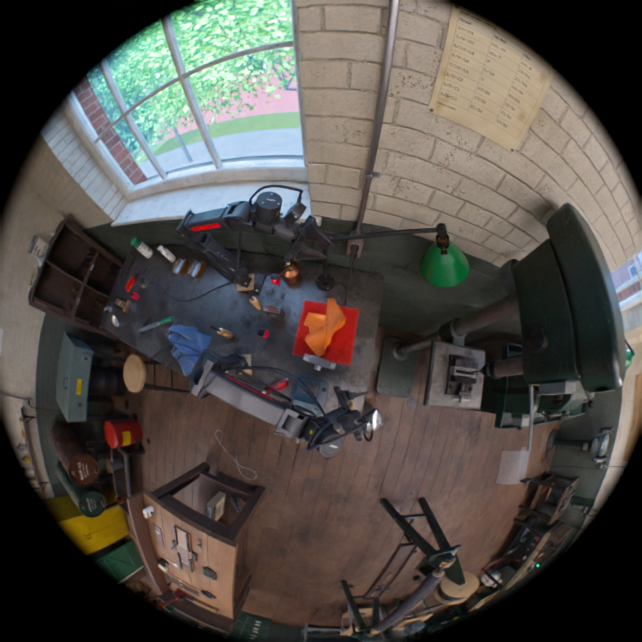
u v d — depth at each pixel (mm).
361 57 148
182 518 548
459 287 839
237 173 700
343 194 542
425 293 996
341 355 802
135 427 1332
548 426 1259
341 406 492
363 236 542
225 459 1387
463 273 499
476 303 922
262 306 860
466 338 1508
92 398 1228
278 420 393
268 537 1099
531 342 316
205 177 719
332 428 410
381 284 899
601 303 108
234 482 1313
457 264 481
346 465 1390
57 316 638
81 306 1103
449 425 1458
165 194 780
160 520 493
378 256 809
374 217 605
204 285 913
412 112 247
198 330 841
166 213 756
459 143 272
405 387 1543
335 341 820
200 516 673
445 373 739
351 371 783
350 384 767
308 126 339
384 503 1176
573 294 188
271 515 1206
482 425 1419
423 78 159
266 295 889
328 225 698
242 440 1456
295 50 198
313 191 553
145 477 1199
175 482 875
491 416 1438
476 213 438
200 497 1074
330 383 769
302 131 497
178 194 762
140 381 1012
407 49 104
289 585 776
